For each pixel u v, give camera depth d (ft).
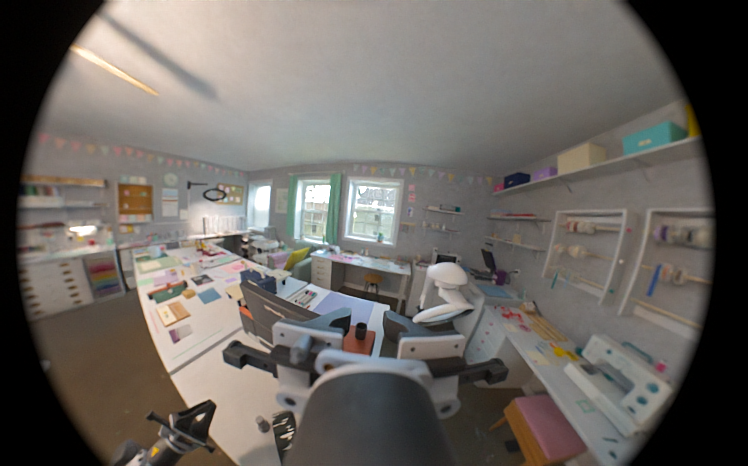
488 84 1.799
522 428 1.089
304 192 10.255
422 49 1.523
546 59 0.872
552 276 2.787
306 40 1.457
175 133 3.369
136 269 1.800
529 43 0.811
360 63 1.981
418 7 0.894
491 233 6.632
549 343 1.875
